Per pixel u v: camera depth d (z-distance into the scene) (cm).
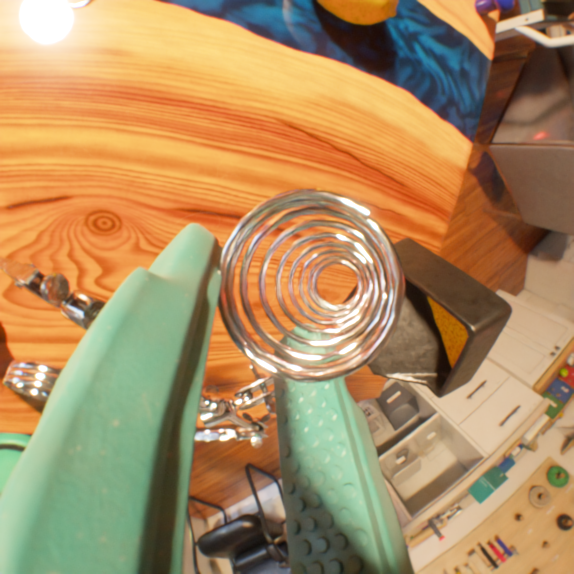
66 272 20.9
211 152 21.8
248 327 31.4
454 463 148.9
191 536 134.9
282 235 6.0
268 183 25.0
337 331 7.3
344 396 6.0
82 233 20.2
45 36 12.1
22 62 12.2
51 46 12.7
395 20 21.3
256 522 131.4
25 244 18.3
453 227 145.1
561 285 182.0
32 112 14.4
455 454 149.1
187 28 16.3
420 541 117.1
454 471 145.1
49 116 15.2
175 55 17.0
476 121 31.0
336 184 27.8
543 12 32.6
